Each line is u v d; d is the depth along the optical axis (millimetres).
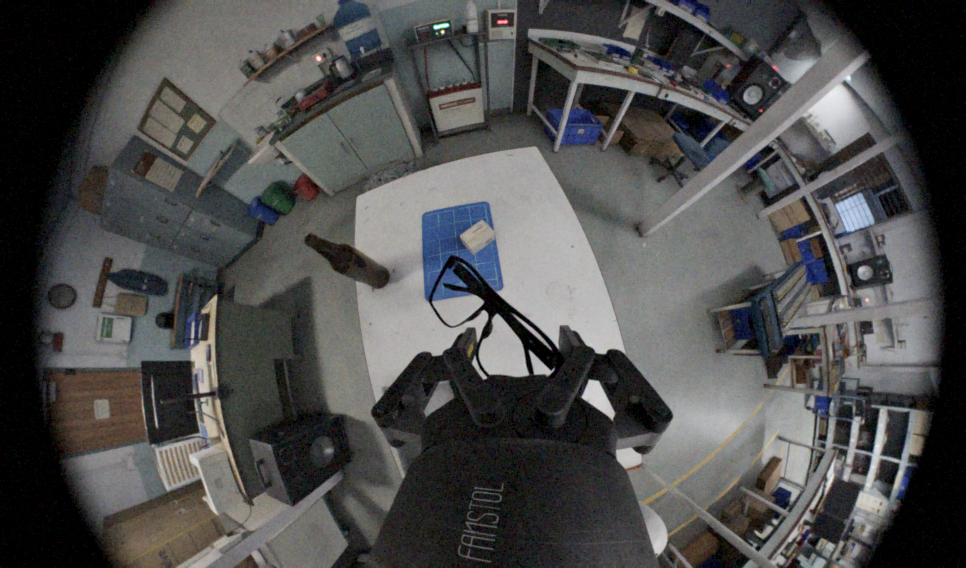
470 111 1348
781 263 1165
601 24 600
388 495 1053
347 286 1345
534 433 62
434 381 120
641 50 533
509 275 506
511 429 65
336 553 671
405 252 532
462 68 1040
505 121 1590
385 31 564
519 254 515
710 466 901
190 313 1022
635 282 1245
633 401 65
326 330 1294
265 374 865
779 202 890
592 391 446
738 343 1085
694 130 1387
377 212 566
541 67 1093
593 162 1450
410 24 570
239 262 1541
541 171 563
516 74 1162
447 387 462
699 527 741
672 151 1359
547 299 491
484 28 706
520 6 535
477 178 567
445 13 546
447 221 540
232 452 432
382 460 1110
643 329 1186
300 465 662
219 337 583
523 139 1524
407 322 498
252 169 1004
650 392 67
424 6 463
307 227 1494
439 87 1179
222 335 606
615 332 468
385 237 546
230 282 1503
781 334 596
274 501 696
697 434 992
